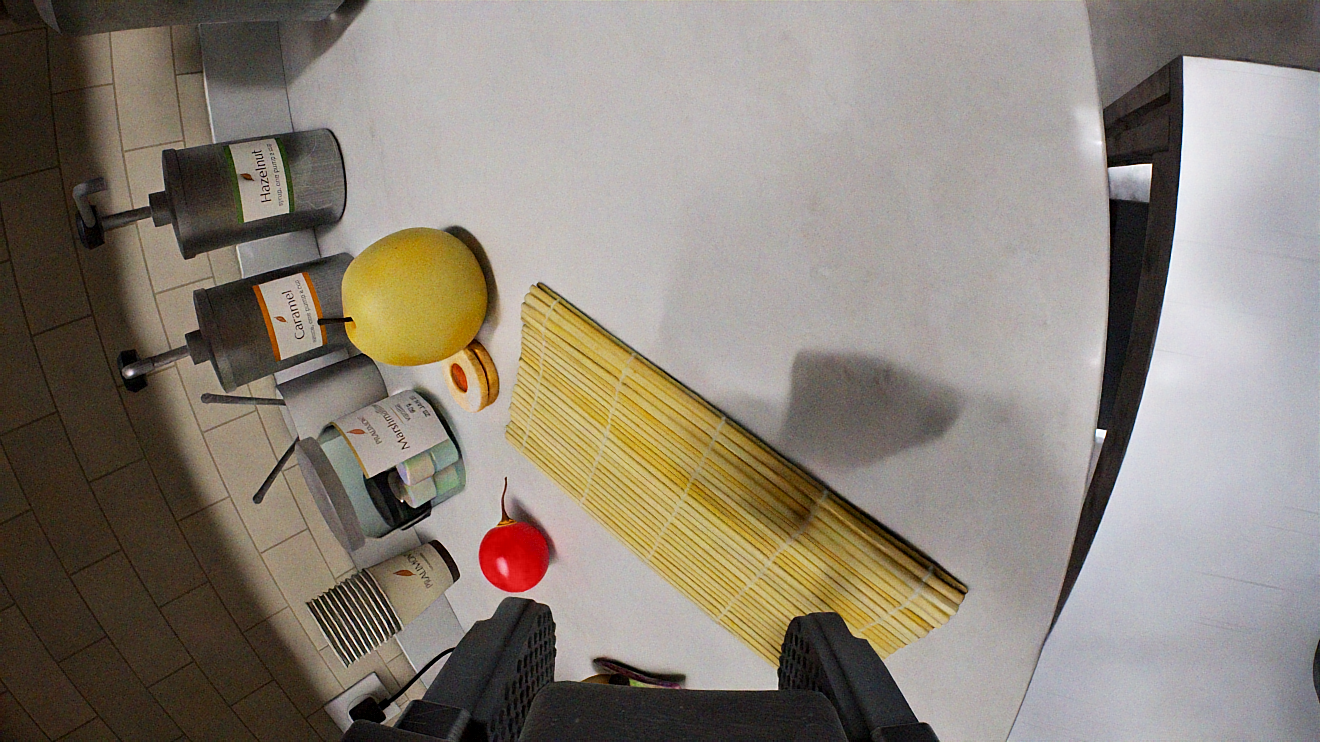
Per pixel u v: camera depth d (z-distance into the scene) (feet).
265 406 1.482
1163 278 0.514
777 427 0.641
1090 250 0.352
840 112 0.453
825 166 0.485
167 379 1.211
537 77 0.679
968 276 0.434
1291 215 0.358
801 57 0.453
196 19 0.677
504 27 0.681
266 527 1.477
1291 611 0.439
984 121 0.373
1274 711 0.459
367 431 1.105
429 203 0.981
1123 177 1.790
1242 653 0.508
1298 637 0.429
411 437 1.156
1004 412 0.452
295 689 1.501
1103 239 0.341
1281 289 0.394
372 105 1.017
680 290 0.661
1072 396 0.401
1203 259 0.464
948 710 0.607
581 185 0.702
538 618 0.341
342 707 1.633
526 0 0.636
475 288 0.853
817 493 0.611
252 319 1.084
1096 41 1.888
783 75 0.473
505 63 0.708
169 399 1.218
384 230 1.163
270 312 1.120
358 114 1.076
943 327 0.467
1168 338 0.528
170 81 1.090
